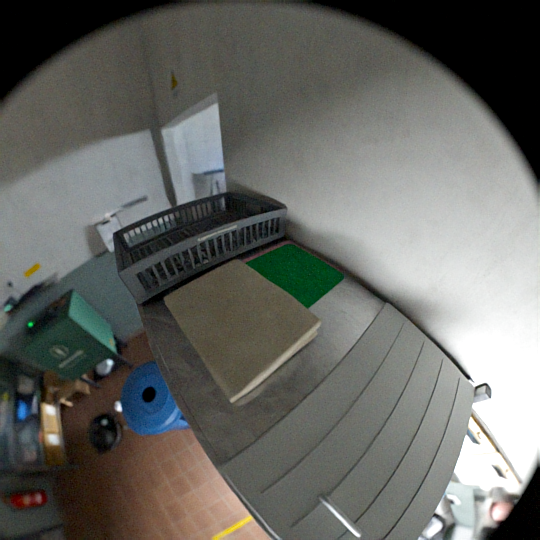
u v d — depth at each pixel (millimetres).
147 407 1030
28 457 691
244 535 913
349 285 468
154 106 678
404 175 210
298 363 337
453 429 184
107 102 472
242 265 443
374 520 134
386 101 124
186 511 1054
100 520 840
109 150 760
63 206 810
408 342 326
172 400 1069
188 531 924
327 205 425
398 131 155
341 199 377
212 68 275
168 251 399
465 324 229
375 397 265
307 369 328
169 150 1025
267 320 333
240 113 392
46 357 1046
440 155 123
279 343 302
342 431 239
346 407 263
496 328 155
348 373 301
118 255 413
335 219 433
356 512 151
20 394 1147
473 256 166
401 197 246
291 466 216
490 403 177
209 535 910
